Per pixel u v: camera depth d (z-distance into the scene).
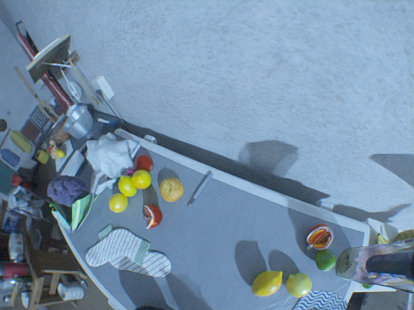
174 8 0.172
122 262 0.295
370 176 0.242
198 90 0.342
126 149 0.451
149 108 0.533
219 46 0.219
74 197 0.306
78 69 0.501
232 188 0.388
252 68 0.230
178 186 0.381
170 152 0.484
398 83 0.067
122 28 0.236
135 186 0.364
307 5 0.091
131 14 0.195
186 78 0.323
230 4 0.142
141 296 0.243
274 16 0.133
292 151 0.360
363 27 0.059
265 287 0.200
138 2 0.164
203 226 0.343
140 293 0.249
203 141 0.558
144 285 0.263
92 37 0.279
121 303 0.222
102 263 0.290
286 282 0.219
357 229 0.248
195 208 0.372
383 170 0.196
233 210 0.356
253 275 0.261
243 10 0.144
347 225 0.266
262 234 0.312
